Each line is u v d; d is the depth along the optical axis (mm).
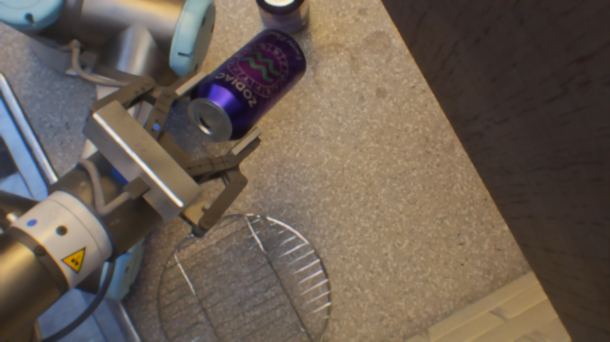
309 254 936
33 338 573
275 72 698
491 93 270
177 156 635
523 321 742
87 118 632
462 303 933
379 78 954
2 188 1110
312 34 957
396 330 930
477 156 345
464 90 305
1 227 758
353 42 957
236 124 664
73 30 770
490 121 292
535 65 214
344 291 933
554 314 711
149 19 758
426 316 932
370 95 952
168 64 773
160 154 558
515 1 203
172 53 764
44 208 562
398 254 937
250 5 960
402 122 950
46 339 653
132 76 760
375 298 933
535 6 192
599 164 207
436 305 933
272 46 711
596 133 197
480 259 937
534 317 735
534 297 807
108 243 574
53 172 939
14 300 522
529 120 245
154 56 763
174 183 551
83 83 951
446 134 949
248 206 941
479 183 944
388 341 929
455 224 940
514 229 351
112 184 574
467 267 936
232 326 929
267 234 938
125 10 758
